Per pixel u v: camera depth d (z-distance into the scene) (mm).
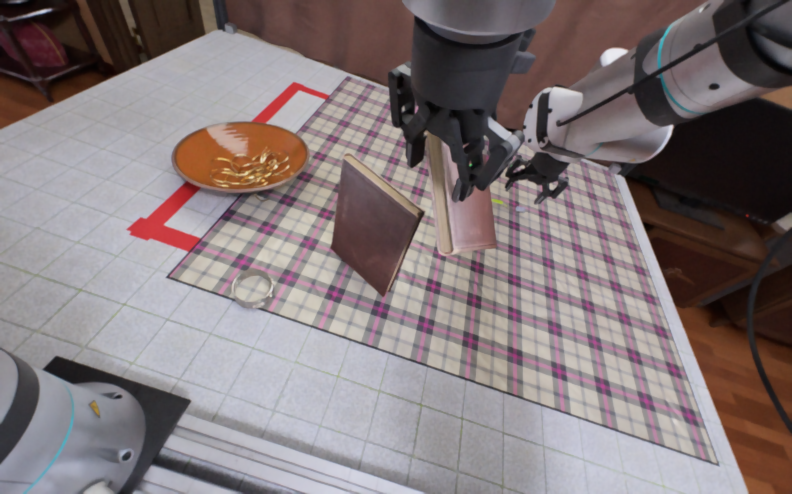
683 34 306
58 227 562
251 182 670
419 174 901
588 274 811
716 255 1490
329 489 397
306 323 560
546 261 804
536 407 566
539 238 853
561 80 1055
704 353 1836
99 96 790
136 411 387
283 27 1136
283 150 757
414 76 237
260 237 647
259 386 484
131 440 365
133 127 752
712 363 1803
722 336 1957
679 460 569
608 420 582
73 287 508
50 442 261
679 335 757
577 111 442
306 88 1042
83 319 483
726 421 1590
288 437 454
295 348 531
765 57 258
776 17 242
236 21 1168
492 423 532
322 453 451
